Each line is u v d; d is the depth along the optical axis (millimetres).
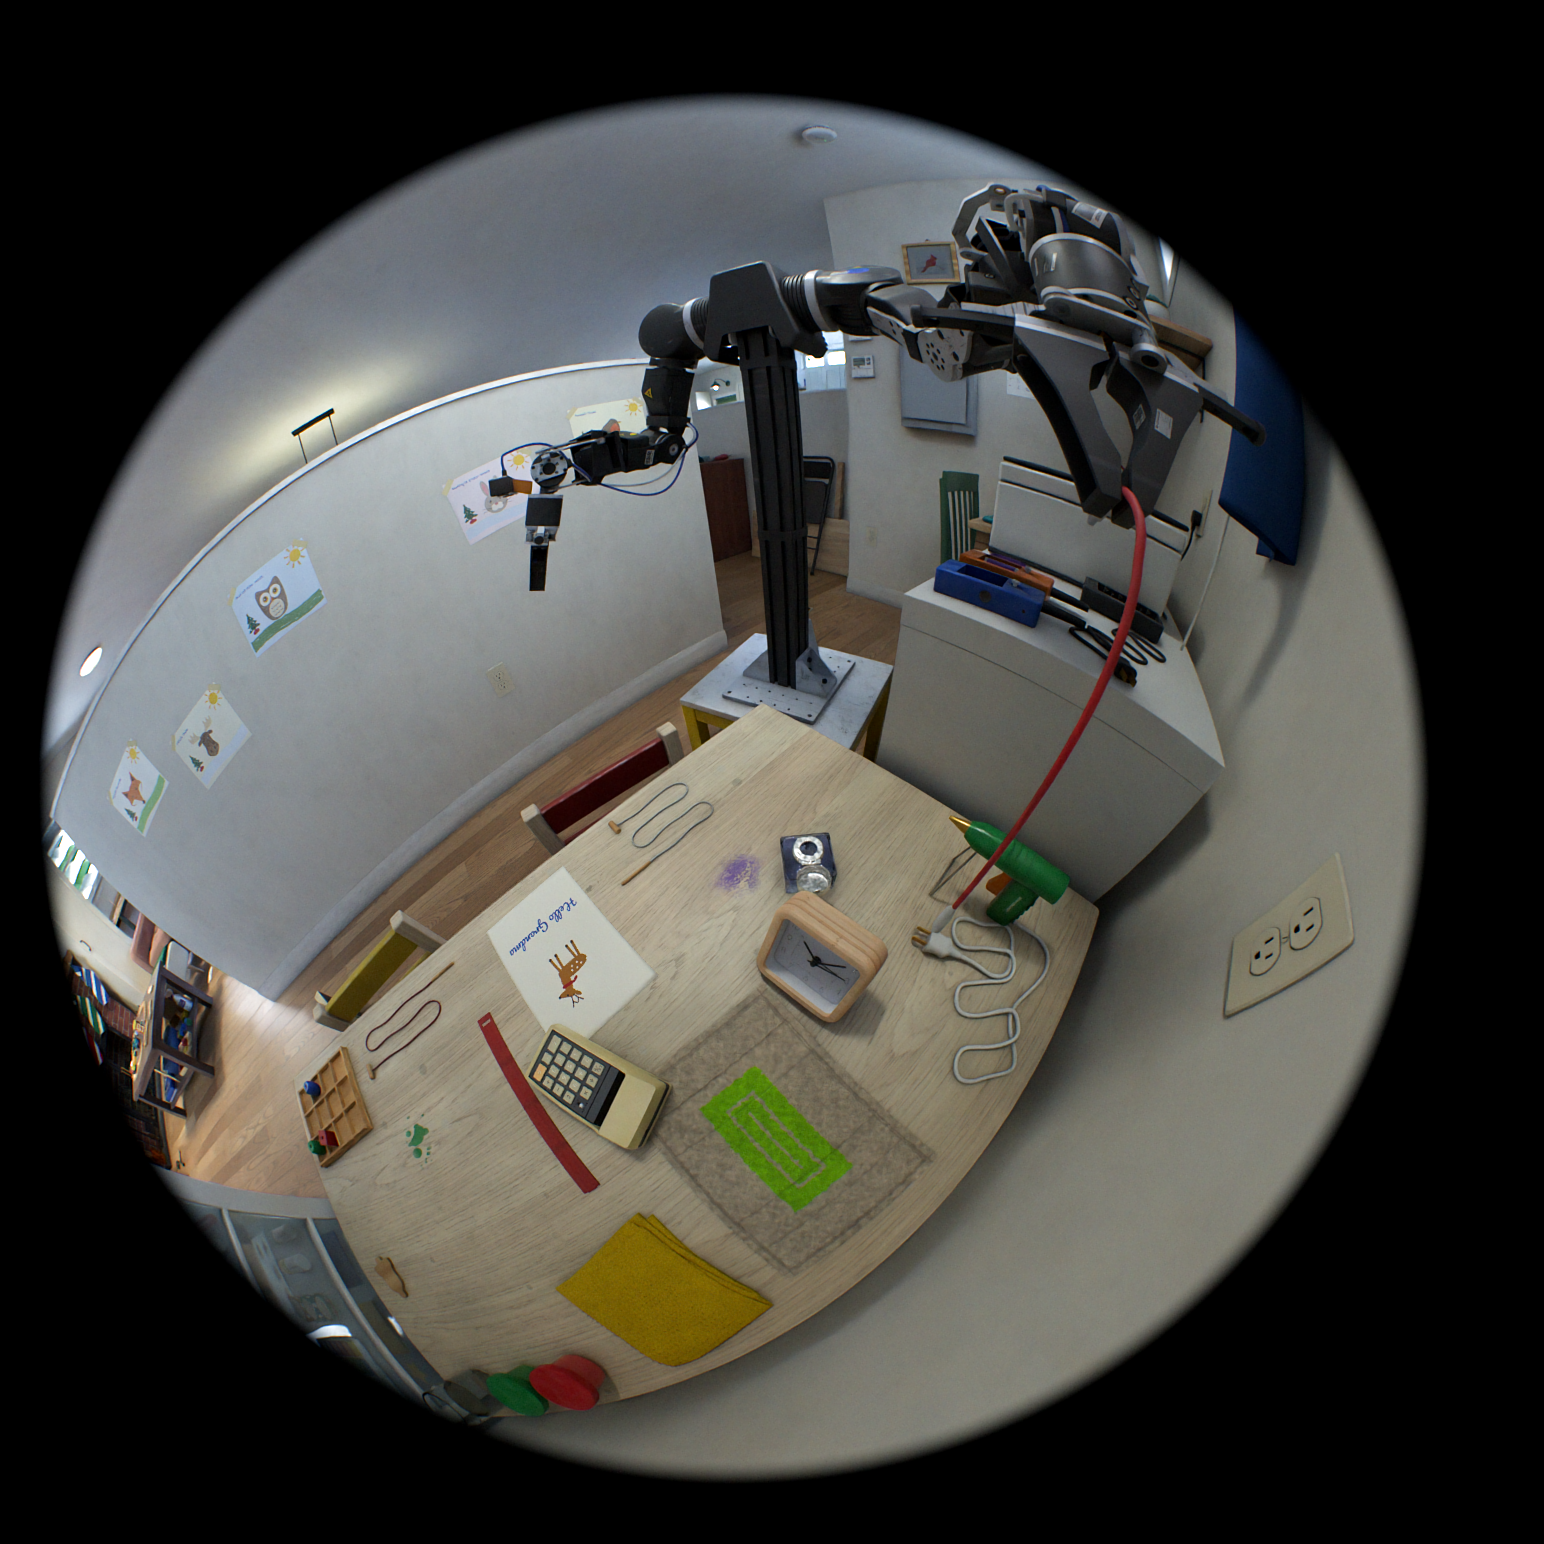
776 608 642
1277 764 102
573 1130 262
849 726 683
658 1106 270
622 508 1105
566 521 1004
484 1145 239
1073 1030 275
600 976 373
